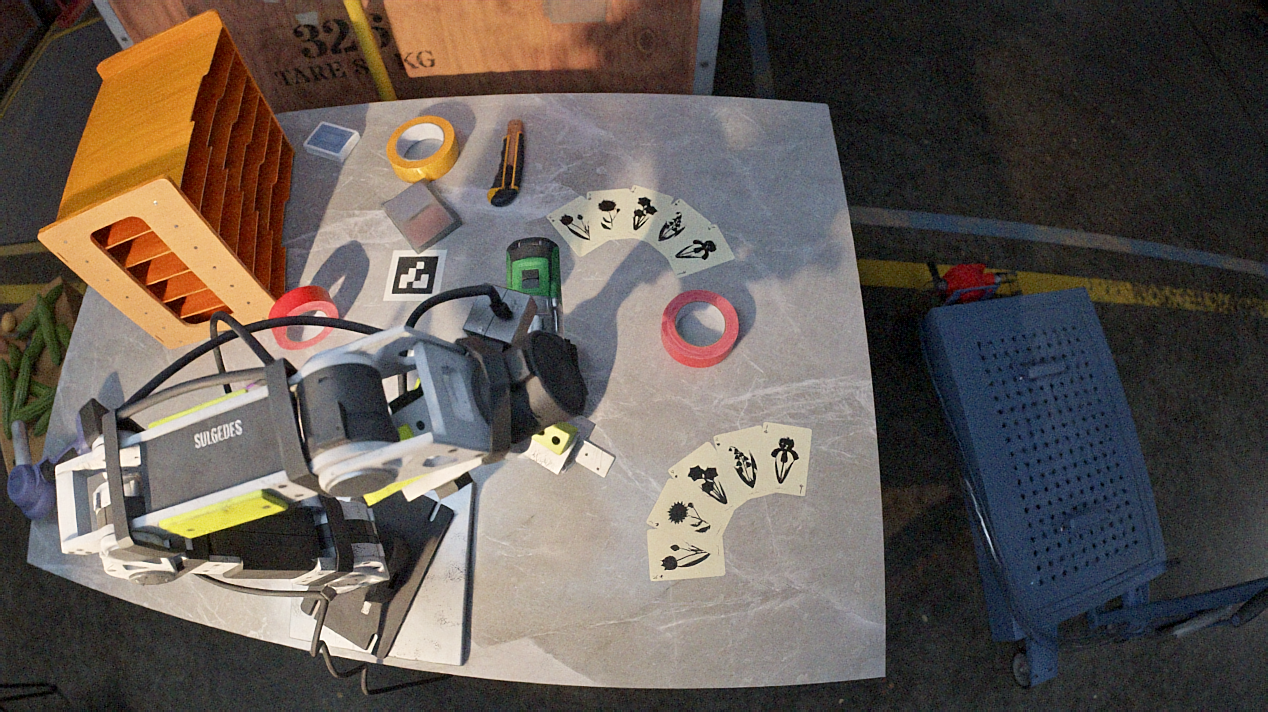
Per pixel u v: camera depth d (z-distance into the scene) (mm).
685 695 1322
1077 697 1253
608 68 1205
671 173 991
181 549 365
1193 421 1552
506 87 1245
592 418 836
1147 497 1288
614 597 746
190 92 674
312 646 570
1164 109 2129
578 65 1196
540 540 773
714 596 745
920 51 2145
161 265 743
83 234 593
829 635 722
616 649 720
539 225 953
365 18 970
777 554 765
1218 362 1633
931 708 1282
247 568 464
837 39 2150
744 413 838
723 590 748
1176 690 1215
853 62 2100
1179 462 1501
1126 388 1603
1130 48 2295
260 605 725
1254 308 1722
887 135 1960
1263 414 1548
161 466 343
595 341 879
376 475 359
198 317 878
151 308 768
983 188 1883
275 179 919
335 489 356
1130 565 1226
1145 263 1786
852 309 898
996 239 1805
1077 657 1300
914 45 2158
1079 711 1236
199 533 355
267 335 884
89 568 723
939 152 1938
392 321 892
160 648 1303
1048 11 2343
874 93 2038
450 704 1305
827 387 852
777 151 1011
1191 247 1823
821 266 926
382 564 617
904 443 1555
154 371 859
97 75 2258
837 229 952
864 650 712
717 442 822
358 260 933
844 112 1995
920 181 1886
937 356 1503
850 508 786
